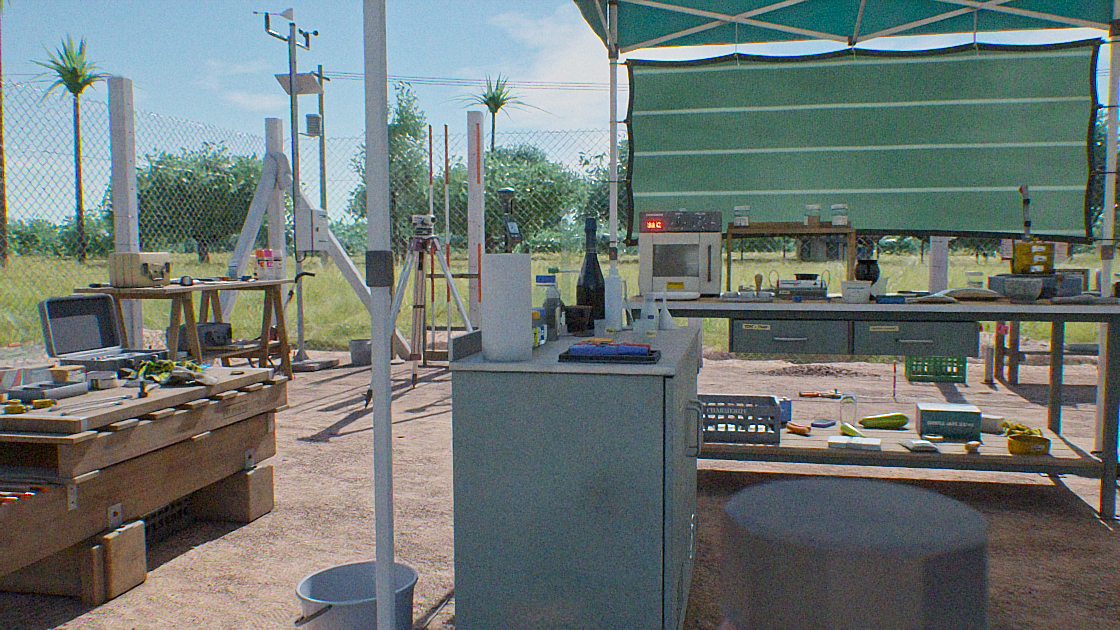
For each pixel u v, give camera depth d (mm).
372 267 1647
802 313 3604
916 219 4240
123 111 6316
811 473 4133
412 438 4923
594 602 1957
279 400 3617
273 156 8362
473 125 7971
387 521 1688
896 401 6020
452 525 3379
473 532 2000
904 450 3649
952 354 3488
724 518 216
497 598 2000
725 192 4396
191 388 3112
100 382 3089
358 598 2265
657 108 4444
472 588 2010
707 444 3774
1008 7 4138
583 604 1962
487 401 1969
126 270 5599
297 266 7747
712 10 4400
